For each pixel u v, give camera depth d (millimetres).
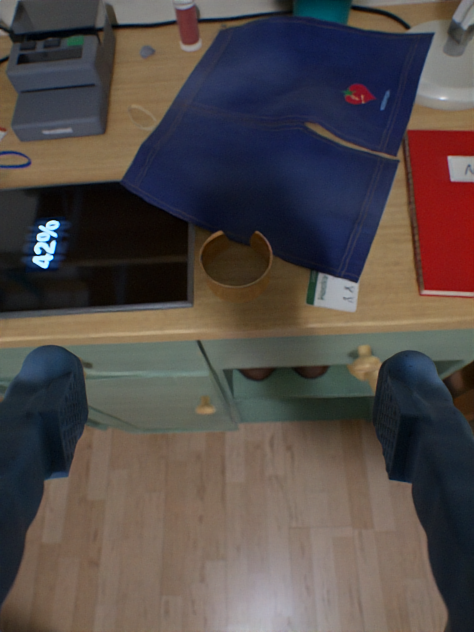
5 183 475
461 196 414
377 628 1013
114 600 1070
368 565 1068
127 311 398
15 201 452
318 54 515
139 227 428
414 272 398
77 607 1068
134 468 1199
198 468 1188
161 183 444
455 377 1249
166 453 1210
